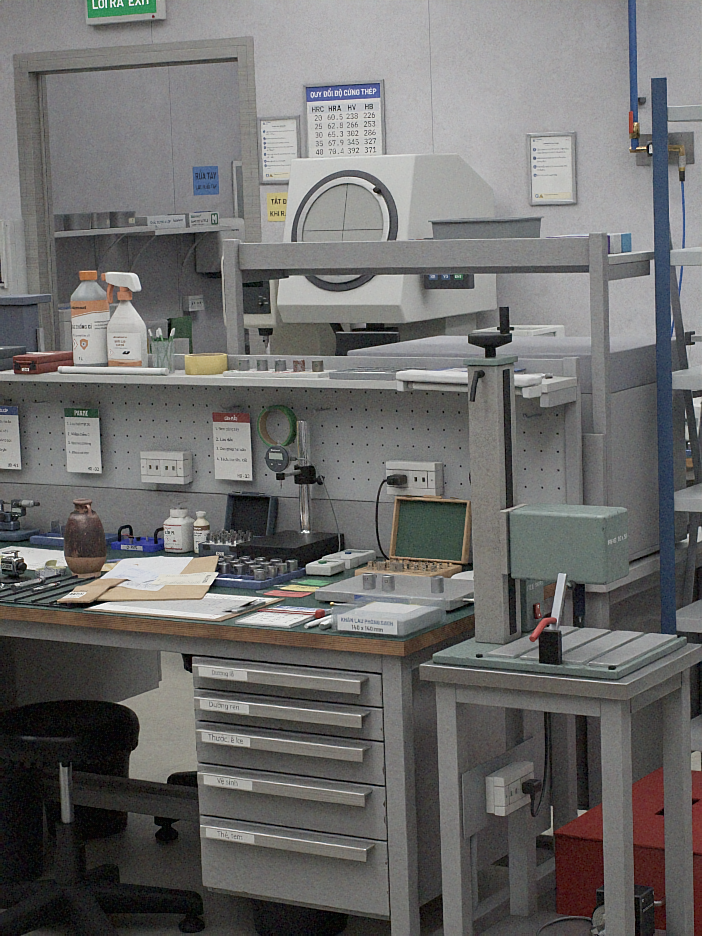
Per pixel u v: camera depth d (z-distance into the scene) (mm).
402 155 6947
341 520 4867
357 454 4833
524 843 4211
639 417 4750
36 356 5070
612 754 3797
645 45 7094
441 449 4723
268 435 4928
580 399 4544
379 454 4804
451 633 4111
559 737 4609
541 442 4597
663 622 4785
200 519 4959
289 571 4620
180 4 7993
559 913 4341
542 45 7279
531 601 4120
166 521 4986
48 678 5642
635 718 4895
